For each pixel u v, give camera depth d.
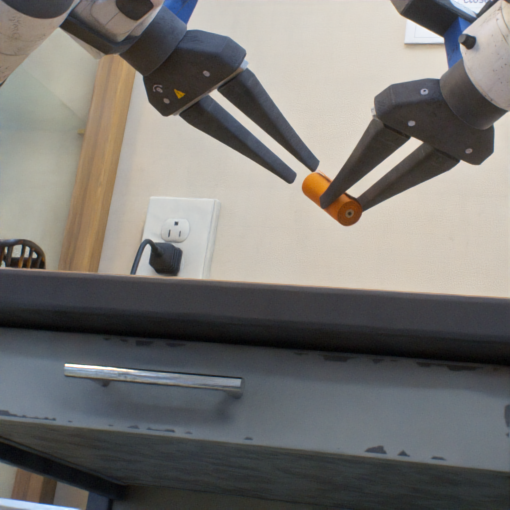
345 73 1.544
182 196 1.555
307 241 1.487
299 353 0.887
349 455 0.856
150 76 1.165
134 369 0.884
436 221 1.448
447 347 0.840
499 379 0.841
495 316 0.814
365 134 1.133
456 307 0.823
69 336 0.945
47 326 0.962
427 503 1.121
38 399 0.936
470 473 0.909
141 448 1.050
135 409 0.910
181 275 1.498
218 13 1.626
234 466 1.074
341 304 0.847
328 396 0.871
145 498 1.391
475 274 1.415
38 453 1.175
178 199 1.532
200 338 0.925
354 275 1.456
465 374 0.848
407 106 1.086
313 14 1.584
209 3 1.635
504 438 0.828
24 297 0.920
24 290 0.922
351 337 0.853
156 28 1.122
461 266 1.423
